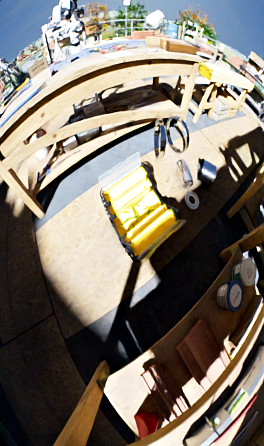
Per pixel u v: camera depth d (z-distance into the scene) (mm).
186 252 1096
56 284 969
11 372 598
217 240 1134
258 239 625
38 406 539
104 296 967
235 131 1753
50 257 1034
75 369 760
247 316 594
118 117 952
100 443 493
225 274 737
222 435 87
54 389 659
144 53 634
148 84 2028
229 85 2637
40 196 1232
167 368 572
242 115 2095
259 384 122
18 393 524
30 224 1121
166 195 1245
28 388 591
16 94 571
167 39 700
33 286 941
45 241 1076
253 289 694
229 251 939
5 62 1222
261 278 1004
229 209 1243
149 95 1462
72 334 855
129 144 1455
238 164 1470
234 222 1198
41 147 708
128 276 1020
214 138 1590
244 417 95
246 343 176
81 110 1708
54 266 1013
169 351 605
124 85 1988
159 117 1185
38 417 478
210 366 536
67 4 369
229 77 1114
